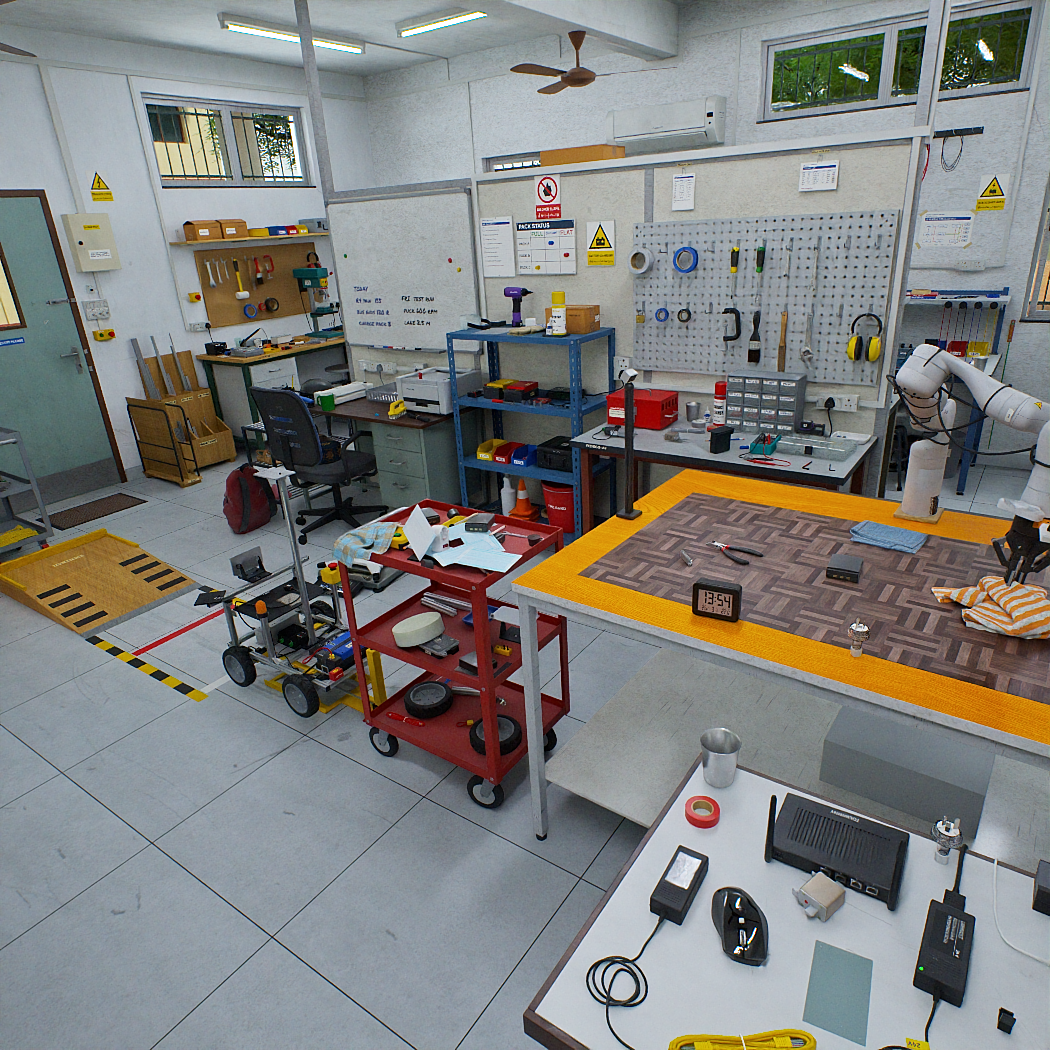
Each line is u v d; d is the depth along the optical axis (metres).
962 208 4.584
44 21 4.592
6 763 2.666
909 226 2.815
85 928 2.003
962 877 1.108
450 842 2.209
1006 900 1.068
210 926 1.987
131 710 2.925
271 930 1.965
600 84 5.608
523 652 1.947
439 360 4.445
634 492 3.863
